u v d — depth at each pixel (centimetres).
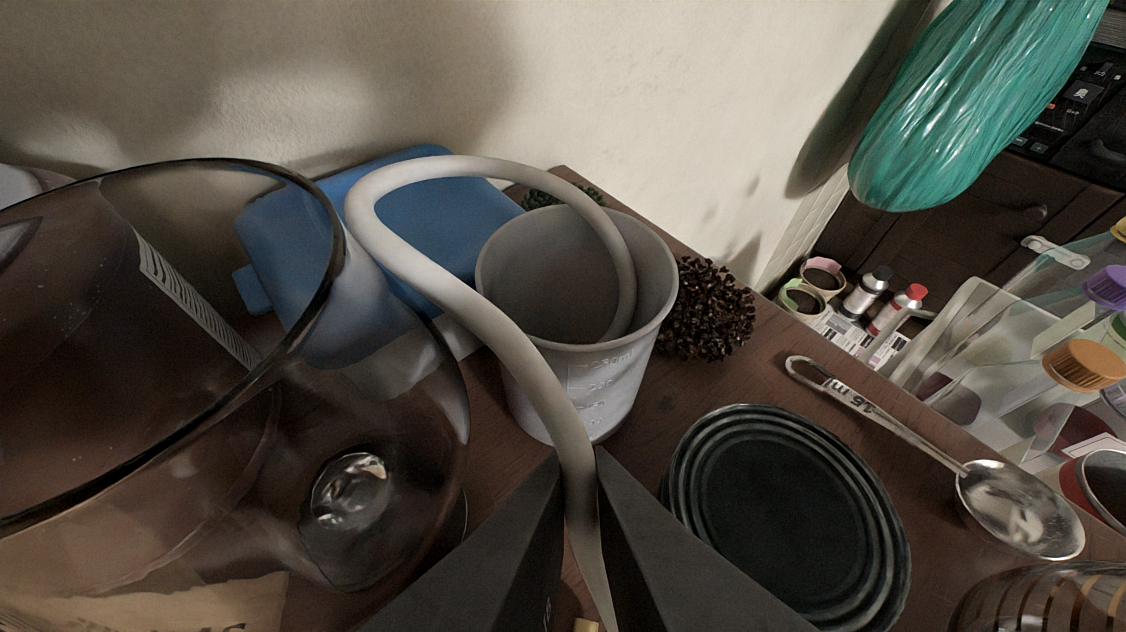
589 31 30.8
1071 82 81.2
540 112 32.4
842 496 16.1
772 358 23.6
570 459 8.6
